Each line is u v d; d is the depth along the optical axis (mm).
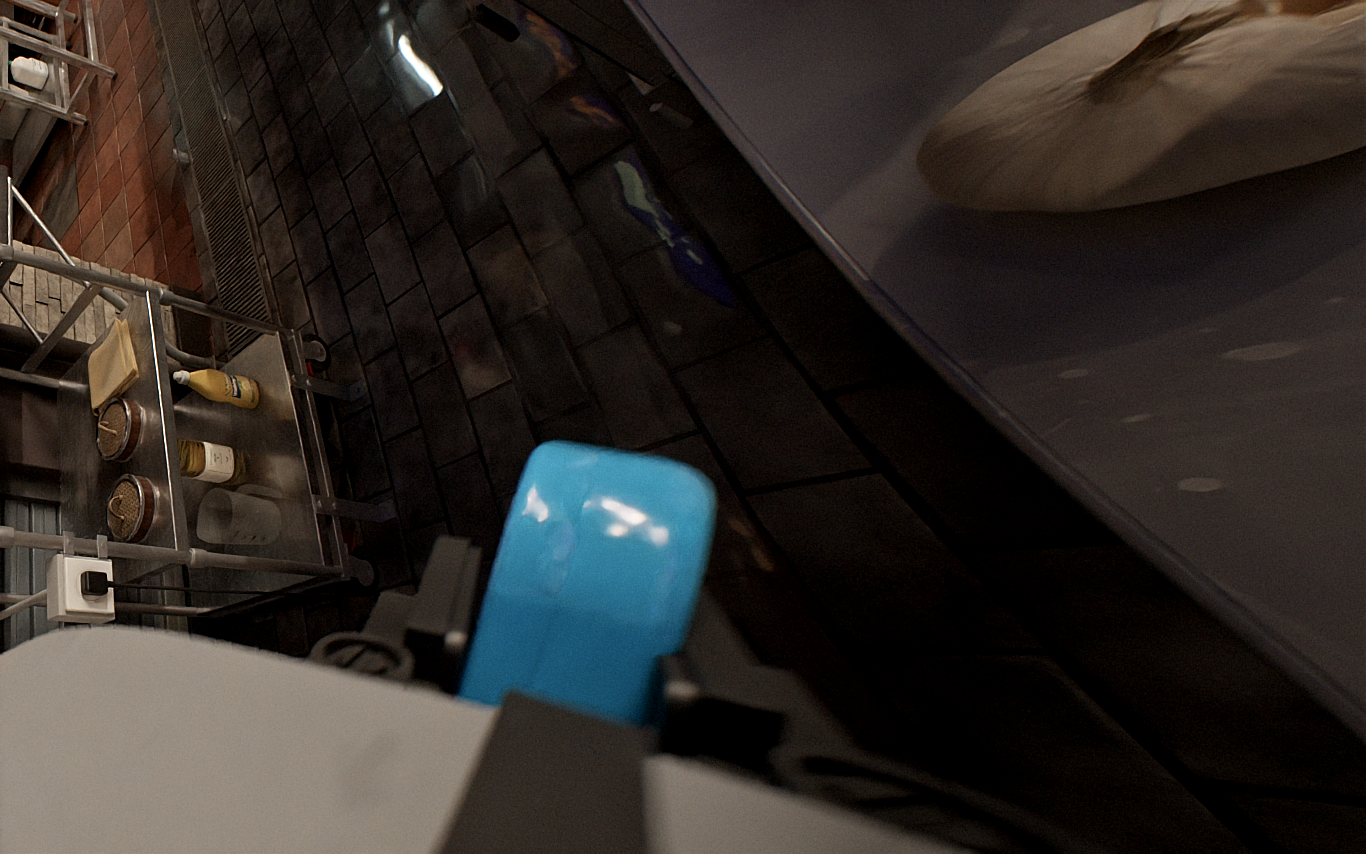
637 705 73
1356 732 185
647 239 978
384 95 1526
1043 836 52
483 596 1140
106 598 1046
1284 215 201
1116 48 200
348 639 84
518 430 1128
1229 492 198
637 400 959
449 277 1304
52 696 54
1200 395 203
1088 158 202
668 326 937
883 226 248
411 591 1285
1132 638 642
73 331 1898
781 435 817
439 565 97
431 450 1296
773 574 806
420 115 1419
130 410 1322
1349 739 585
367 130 1565
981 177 215
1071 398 215
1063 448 214
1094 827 646
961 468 713
